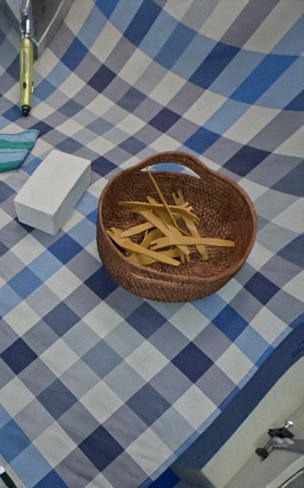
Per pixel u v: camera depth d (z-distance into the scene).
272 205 0.587
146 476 0.482
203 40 0.720
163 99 0.707
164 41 0.743
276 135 0.628
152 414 0.508
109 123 0.714
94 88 0.754
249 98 0.662
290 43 0.672
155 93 0.716
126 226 0.610
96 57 0.775
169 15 0.753
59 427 0.523
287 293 0.531
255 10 0.706
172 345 0.536
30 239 0.639
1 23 0.850
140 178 0.579
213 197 0.551
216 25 0.720
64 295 0.592
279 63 0.667
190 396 0.507
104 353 0.549
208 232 0.582
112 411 0.518
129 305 0.568
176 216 0.578
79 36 0.798
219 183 0.523
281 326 0.516
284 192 0.591
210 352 0.523
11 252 0.637
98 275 0.594
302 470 0.467
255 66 0.678
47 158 0.620
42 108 0.763
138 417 0.510
